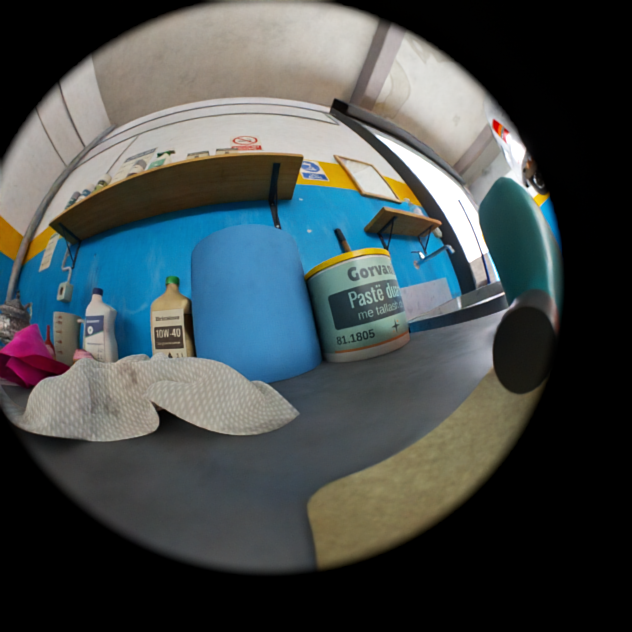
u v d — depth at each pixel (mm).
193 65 717
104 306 307
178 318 328
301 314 266
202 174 462
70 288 410
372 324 218
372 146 1111
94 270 470
